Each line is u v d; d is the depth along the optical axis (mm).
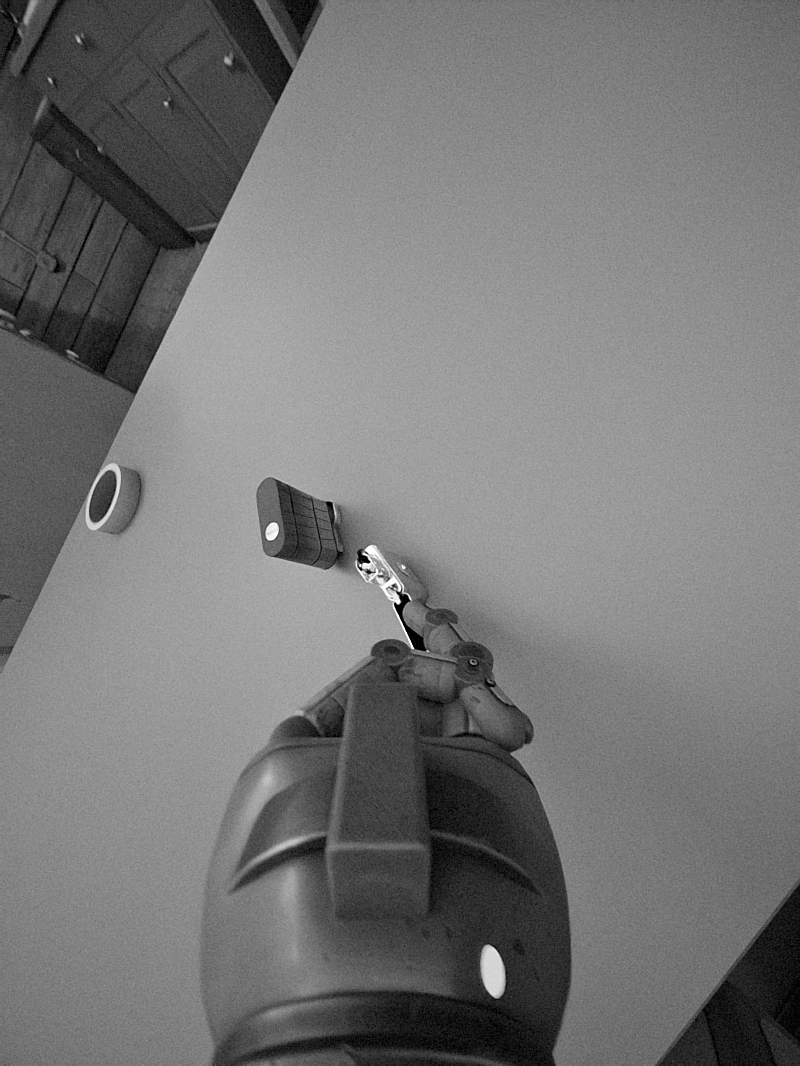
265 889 62
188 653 360
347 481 298
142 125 1586
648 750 166
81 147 1911
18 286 2323
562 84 271
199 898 285
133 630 423
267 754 87
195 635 360
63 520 782
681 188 211
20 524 733
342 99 434
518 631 205
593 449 205
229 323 462
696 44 224
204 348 483
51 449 720
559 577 200
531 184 266
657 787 162
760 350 176
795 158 185
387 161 362
